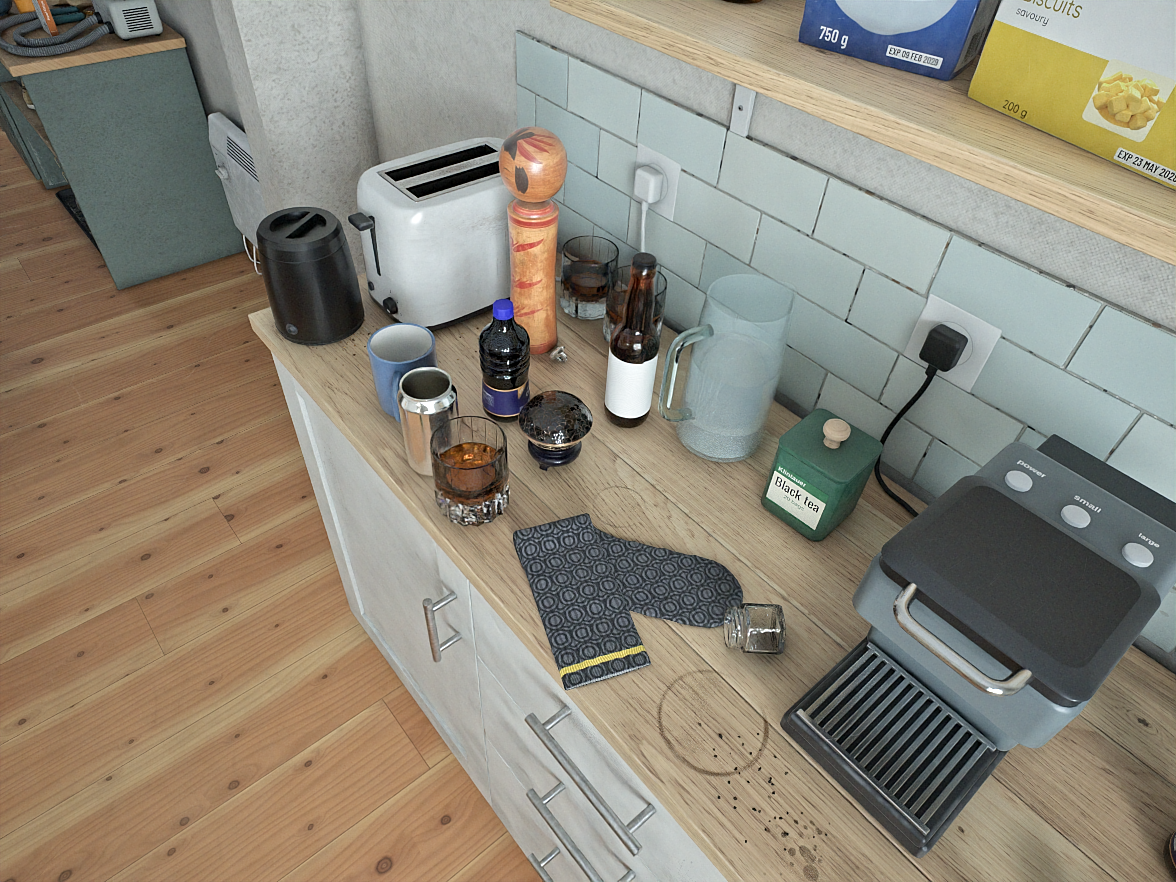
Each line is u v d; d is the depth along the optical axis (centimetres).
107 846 139.3
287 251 95.9
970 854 62.5
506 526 84.7
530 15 109.5
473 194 99.7
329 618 175.1
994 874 61.5
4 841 139.2
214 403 224.5
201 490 200.6
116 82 228.0
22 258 274.0
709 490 89.9
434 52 132.9
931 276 78.3
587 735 78.5
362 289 116.2
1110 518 56.5
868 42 63.0
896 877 61.0
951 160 53.7
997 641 46.7
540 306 101.5
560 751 75.6
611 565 80.9
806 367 96.9
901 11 60.3
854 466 78.8
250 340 246.4
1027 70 54.2
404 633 134.6
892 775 61.8
